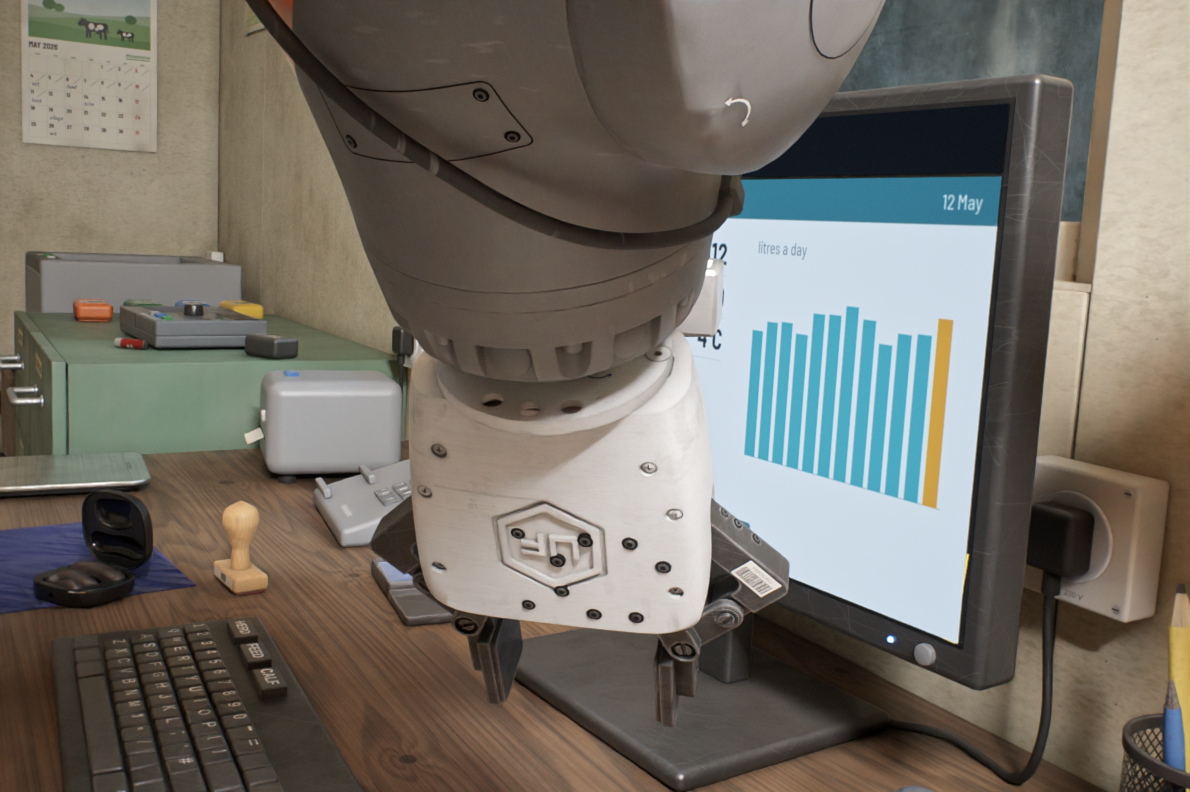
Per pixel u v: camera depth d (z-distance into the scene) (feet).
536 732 2.449
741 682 2.668
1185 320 2.172
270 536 3.835
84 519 3.282
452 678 2.716
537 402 1.088
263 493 4.422
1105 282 2.318
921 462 2.017
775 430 2.325
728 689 2.622
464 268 0.912
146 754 2.110
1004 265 1.869
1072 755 2.408
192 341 5.620
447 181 0.805
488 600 1.287
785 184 2.280
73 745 2.168
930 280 1.989
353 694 2.594
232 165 8.991
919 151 2.000
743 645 2.660
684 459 1.127
